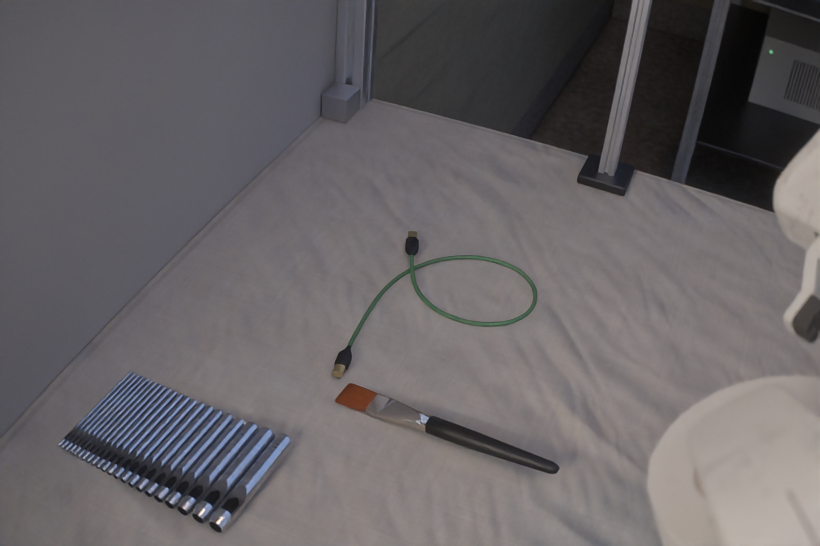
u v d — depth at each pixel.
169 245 0.940
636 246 1.028
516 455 0.760
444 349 0.880
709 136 2.402
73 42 0.688
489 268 0.978
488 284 0.958
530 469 0.775
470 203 1.067
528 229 1.037
